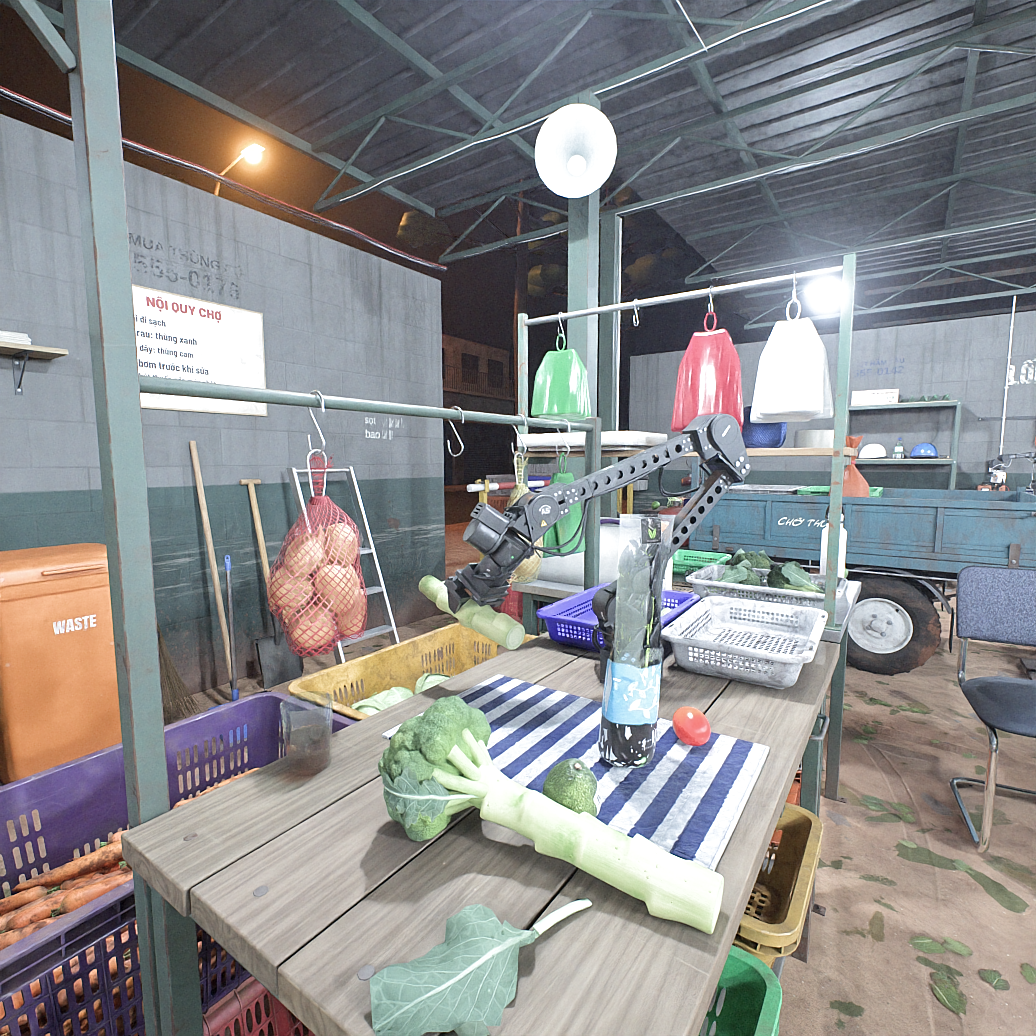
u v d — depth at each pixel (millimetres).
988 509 2841
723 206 4393
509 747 836
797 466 6445
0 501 2291
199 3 2435
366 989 459
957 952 1405
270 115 3250
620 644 741
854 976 1343
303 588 838
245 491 3133
